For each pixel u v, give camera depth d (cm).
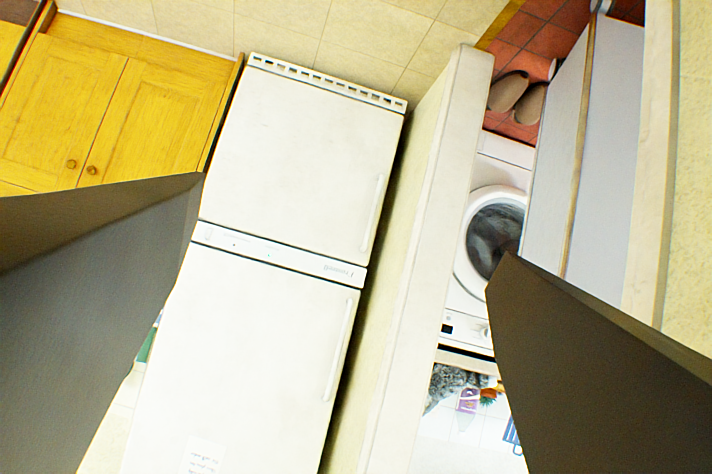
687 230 52.4
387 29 170.5
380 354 158.4
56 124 182.8
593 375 7.5
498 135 215.9
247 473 165.9
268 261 181.2
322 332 180.0
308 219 186.5
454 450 247.1
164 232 7.2
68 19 197.3
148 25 198.1
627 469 6.6
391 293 166.8
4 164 175.9
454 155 159.1
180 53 204.6
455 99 162.9
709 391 5.7
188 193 7.8
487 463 249.2
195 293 173.5
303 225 185.7
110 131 186.6
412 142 201.5
